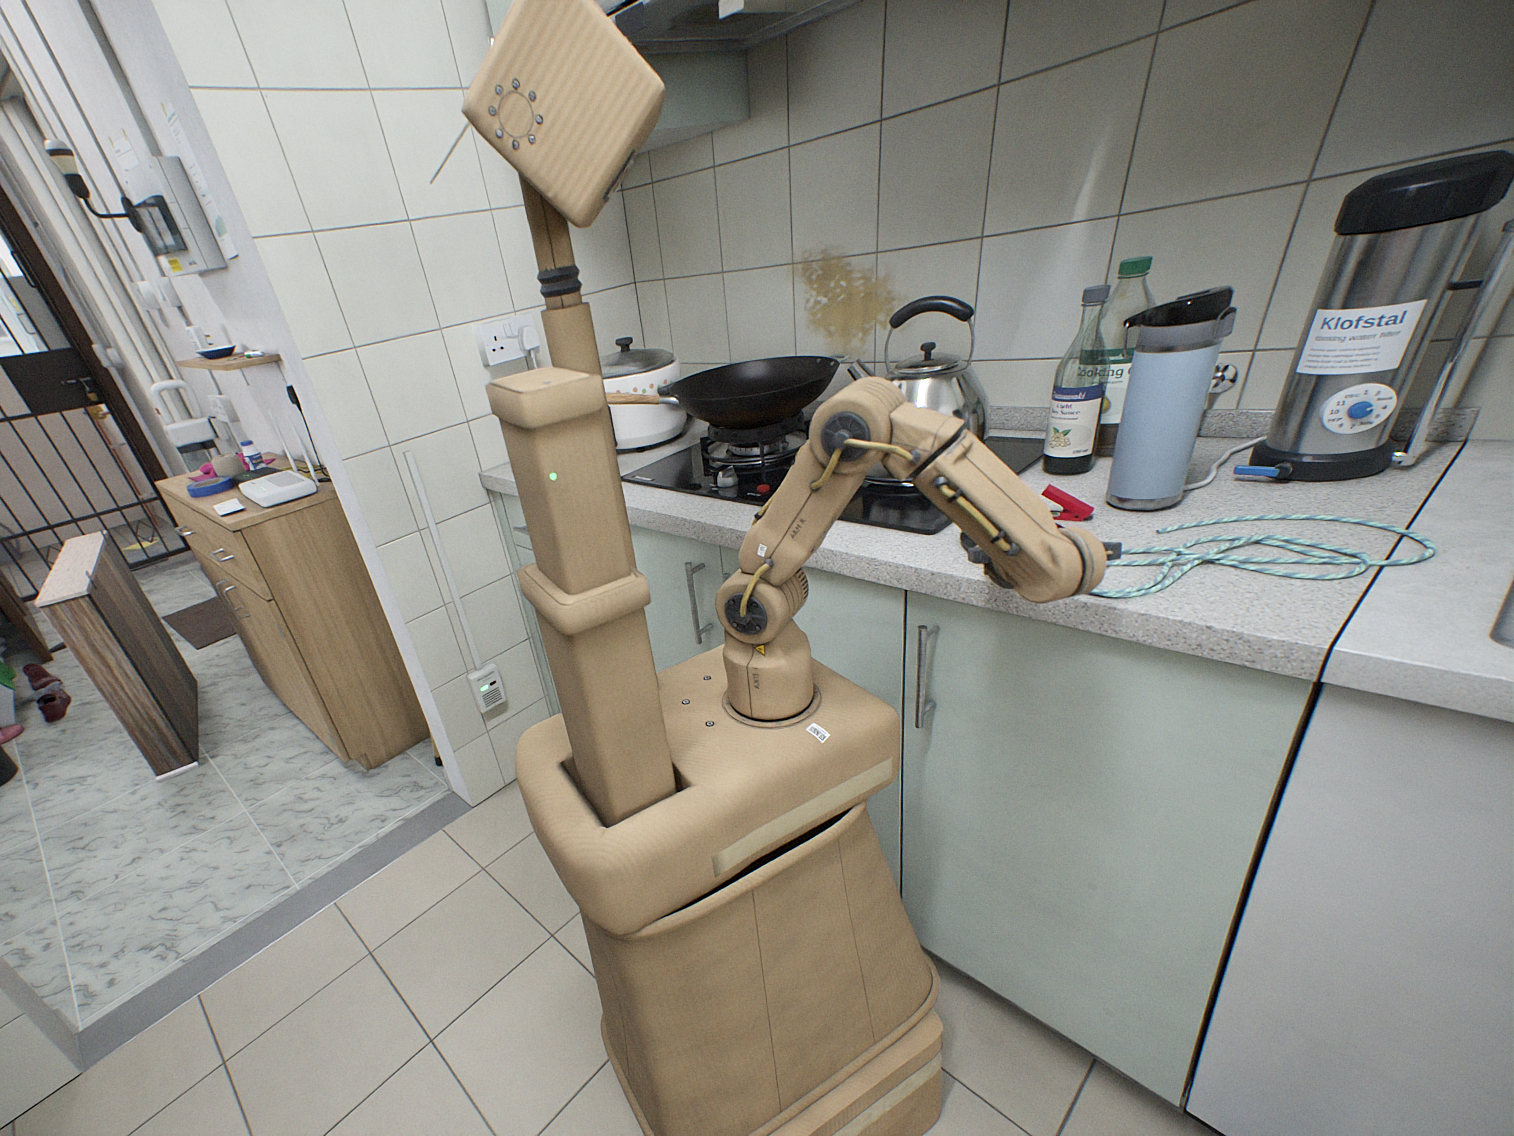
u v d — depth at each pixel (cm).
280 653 213.1
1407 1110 86.2
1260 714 76.7
